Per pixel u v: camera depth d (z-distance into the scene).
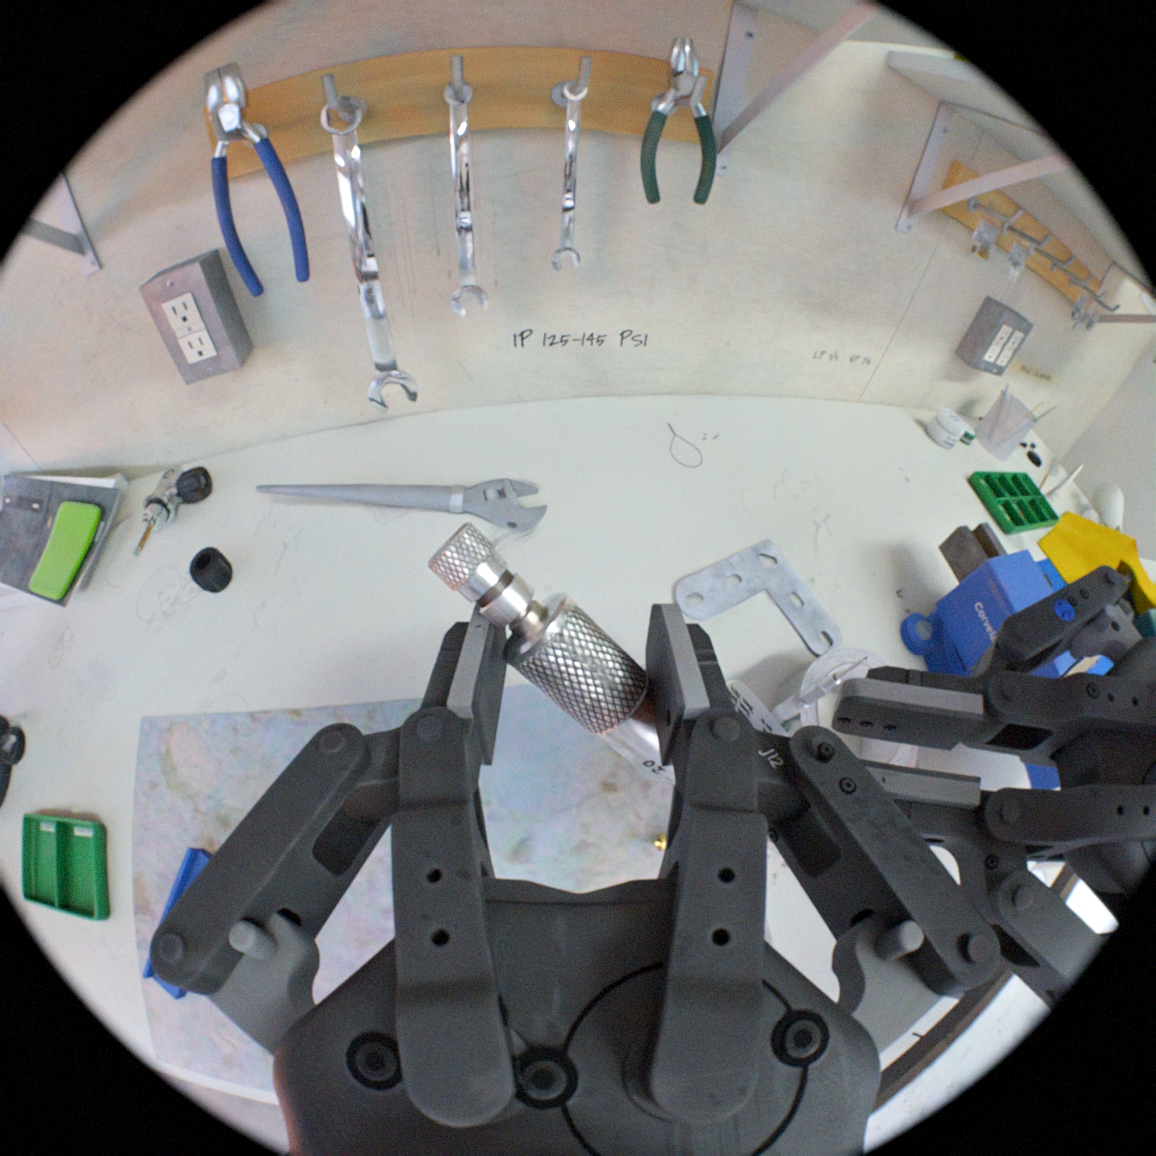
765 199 0.311
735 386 0.519
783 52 0.180
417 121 0.209
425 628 0.329
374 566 0.357
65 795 0.202
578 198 0.303
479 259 0.338
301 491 0.357
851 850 0.056
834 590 0.371
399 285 0.340
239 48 0.114
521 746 0.285
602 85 0.206
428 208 0.286
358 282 0.277
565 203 0.263
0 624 0.269
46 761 0.211
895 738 0.094
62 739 0.227
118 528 0.362
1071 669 0.189
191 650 0.298
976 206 0.262
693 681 0.089
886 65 0.167
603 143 0.261
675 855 0.062
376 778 0.072
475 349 0.420
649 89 0.210
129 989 0.132
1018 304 0.396
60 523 0.309
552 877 0.239
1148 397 0.468
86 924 0.148
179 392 0.346
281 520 0.378
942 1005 0.653
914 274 0.377
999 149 0.206
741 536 0.397
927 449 0.522
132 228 0.191
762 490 0.433
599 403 0.493
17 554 0.291
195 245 0.235
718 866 0.051
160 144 0.147
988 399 0.582
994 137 0.190
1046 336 0.444
